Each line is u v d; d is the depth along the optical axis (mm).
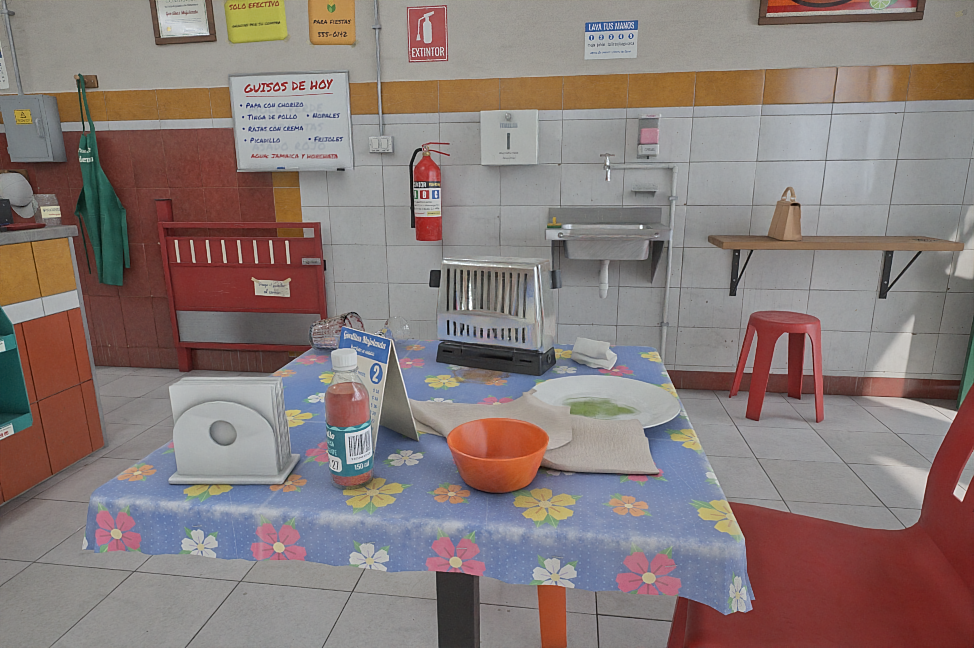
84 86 3211
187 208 3339
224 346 3420
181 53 3142
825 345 3023
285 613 1566
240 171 3127
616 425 782
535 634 1486
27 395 2007
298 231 3279
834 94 2749
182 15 3083
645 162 2938
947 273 2862
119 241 3415
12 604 1609
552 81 2908
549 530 596
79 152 3215
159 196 3347
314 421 869
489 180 3065
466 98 2984
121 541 669
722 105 2827
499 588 1653
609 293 3116
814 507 2039
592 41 2844
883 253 2881
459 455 648
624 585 590
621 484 683
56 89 3289
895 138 2756
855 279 2927
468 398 953
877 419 2767
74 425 2383
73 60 3236
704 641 854
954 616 923
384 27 2966
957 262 2844
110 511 663
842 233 2886
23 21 3223
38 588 1671
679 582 583
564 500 651
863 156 2792
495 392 978
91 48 3205
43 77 3283
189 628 1517
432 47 2953
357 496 663
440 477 703
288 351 3463
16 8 3212
